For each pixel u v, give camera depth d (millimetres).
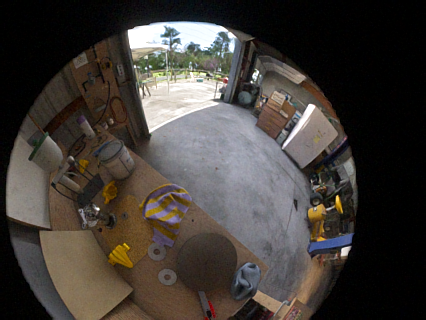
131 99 1024
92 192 354
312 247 788
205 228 313
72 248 169
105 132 539
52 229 140
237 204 1256
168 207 322
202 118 2040
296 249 928
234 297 205
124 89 803
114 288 184
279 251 973
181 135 1744
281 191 1334
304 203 1238
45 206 180
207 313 189
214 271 219
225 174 1422
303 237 983
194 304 217
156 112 2207
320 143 619
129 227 308
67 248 152
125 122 1143
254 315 434
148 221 317
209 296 227
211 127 1883
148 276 255
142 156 1553
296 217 1143
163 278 251
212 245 247
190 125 1890
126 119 1072
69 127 593
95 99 550
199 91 3349
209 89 3758
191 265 229
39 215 130
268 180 1408
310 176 1351
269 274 862
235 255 238
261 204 1251
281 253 955
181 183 1363
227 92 2288
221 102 2717
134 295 223
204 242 251
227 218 1192
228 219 1187
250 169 1475
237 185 1358
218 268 222
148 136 1634
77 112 551
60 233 158
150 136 1574
